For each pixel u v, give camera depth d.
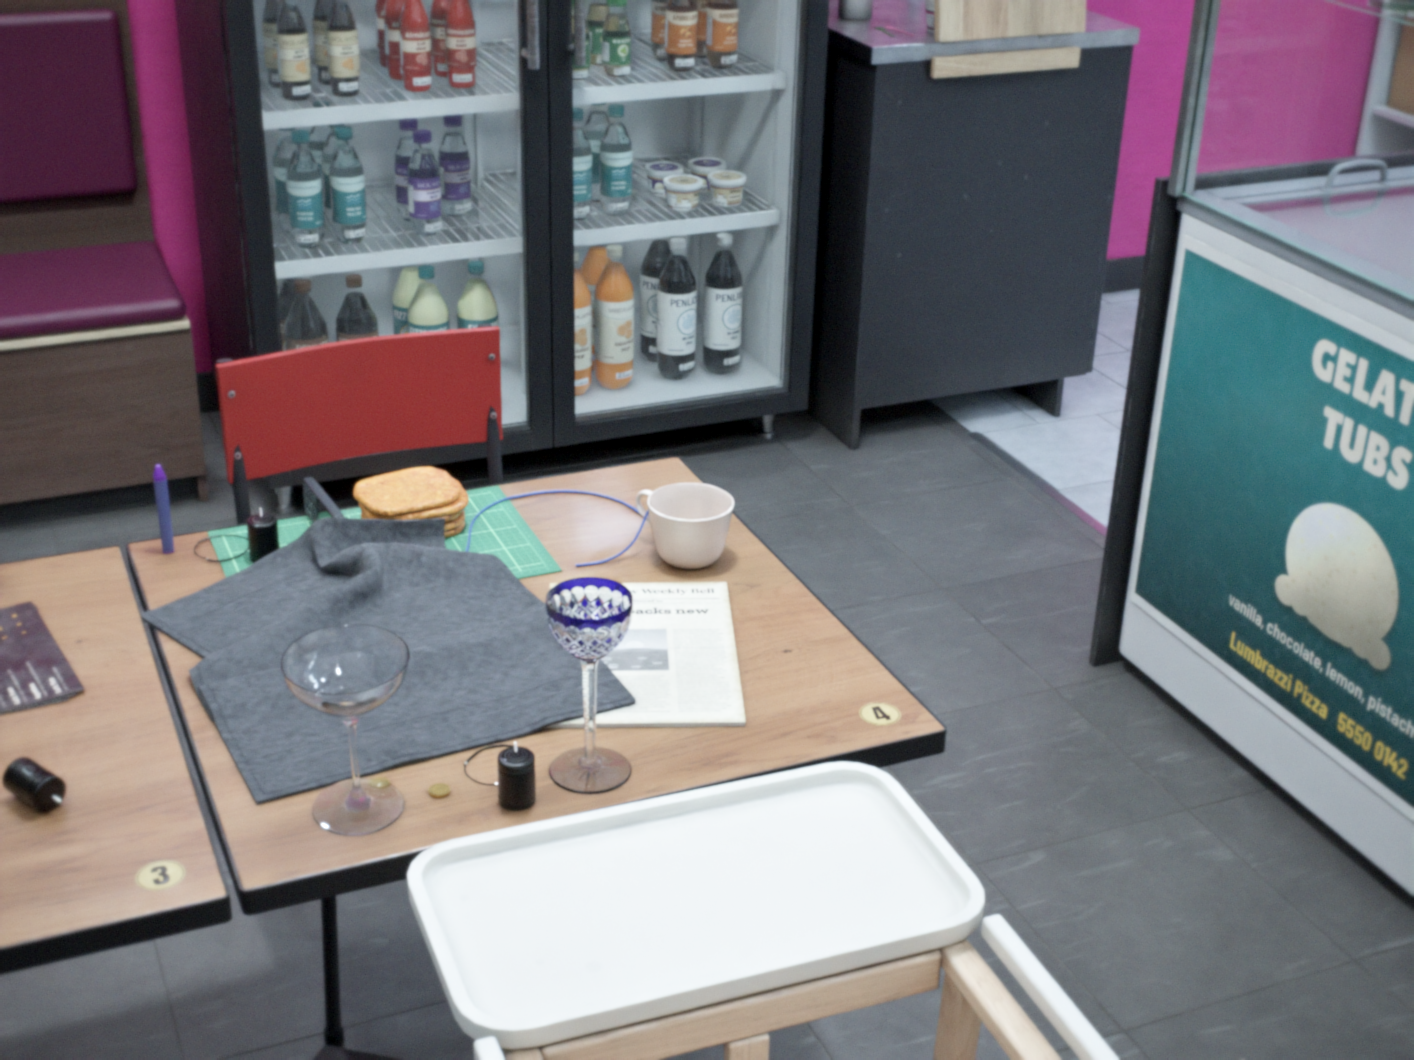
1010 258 4.195
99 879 1.602
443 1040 2.489
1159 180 2.994
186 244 4.167
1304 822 2.985
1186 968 2.658
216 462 4.104
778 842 1.665
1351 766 2.827
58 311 3.616
